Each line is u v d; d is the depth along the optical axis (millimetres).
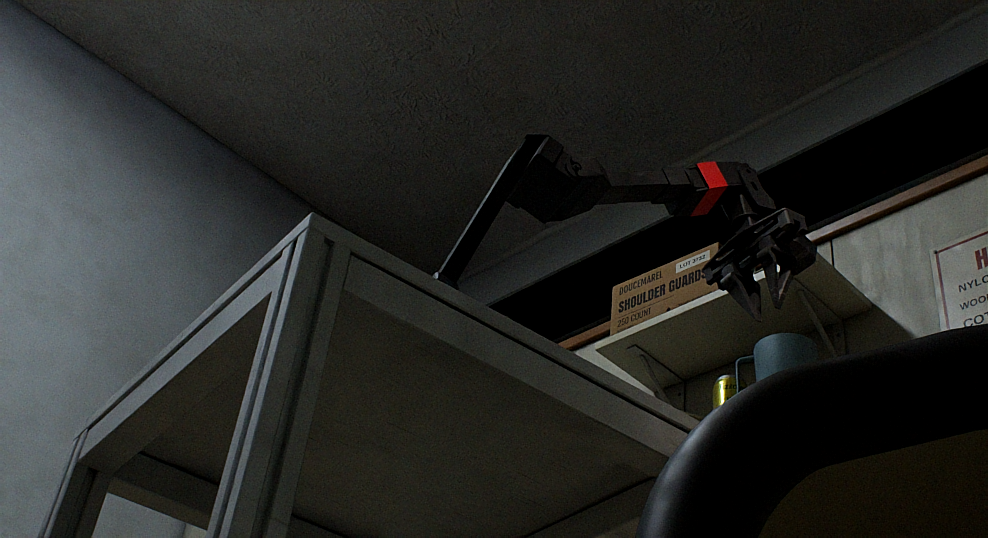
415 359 1055
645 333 2336
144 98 4184
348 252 939
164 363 1096
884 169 3850
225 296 1025
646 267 4368
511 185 1422
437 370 1066
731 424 293
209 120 4286
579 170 1448
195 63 4075
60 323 3617
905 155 3839
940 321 2079
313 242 922
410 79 4022
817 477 1339
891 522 1401
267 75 4081
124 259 3870
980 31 3512
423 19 3814
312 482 1259
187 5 3878
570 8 3716
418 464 1204
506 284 4593
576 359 1046
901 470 1308
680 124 4050
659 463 1074
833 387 309
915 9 3583
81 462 1194
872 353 325
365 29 3873
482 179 4372
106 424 1168
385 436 1167
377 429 1158
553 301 4600
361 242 952
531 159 1442
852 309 2207
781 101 3921
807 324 2257
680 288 2345
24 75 3860
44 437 3444
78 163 3882
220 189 4280
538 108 4063
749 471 284
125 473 1224
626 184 1510
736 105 3956
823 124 3784
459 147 4253
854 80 3787
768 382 309
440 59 3938
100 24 3984
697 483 278
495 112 4099
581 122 4092
